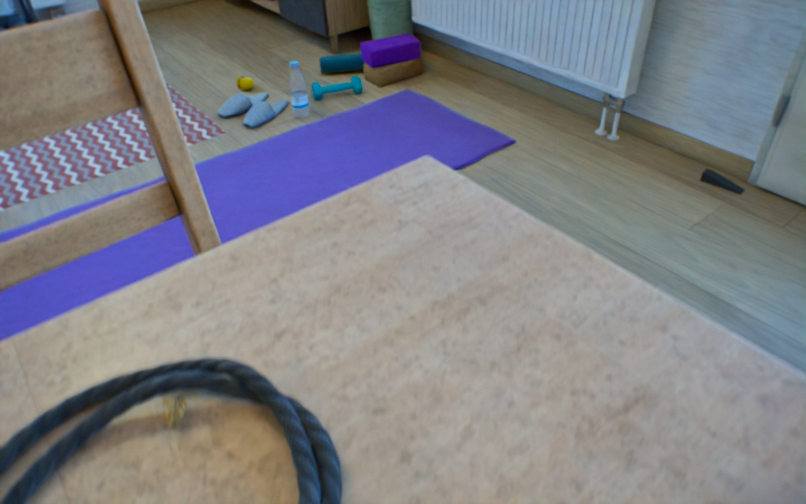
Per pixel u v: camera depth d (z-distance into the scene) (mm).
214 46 2963
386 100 2357
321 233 449
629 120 2051
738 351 342
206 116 2342
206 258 432
